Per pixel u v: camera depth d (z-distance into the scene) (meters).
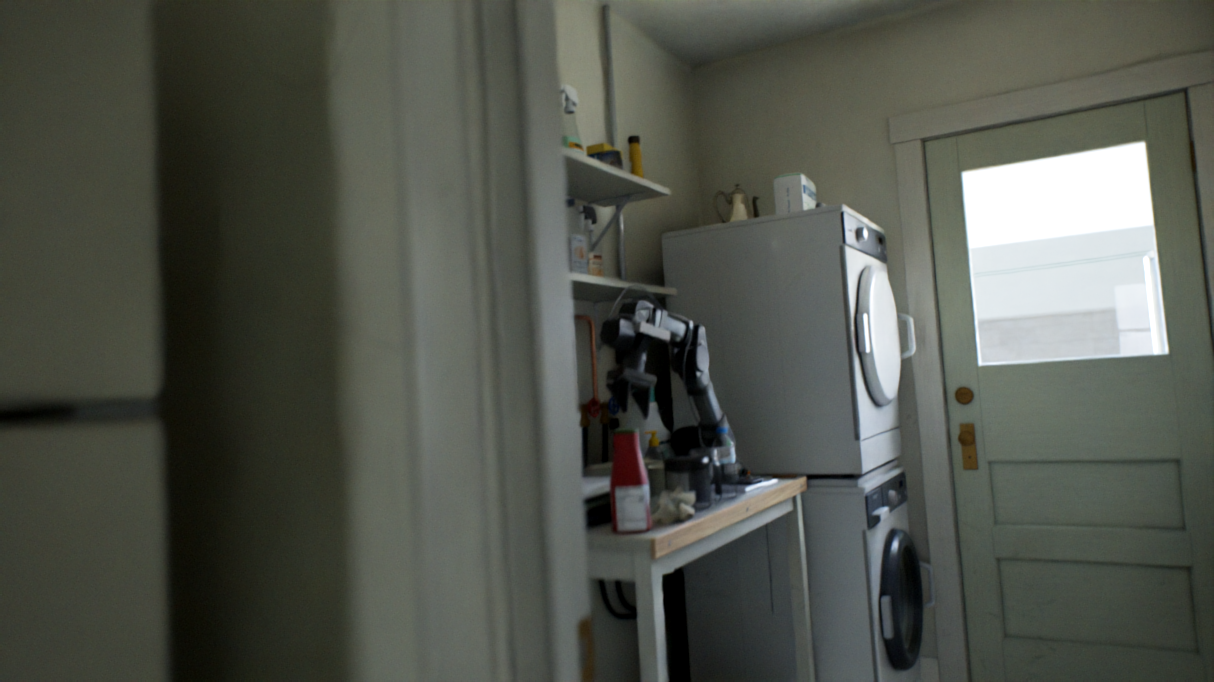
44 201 0.539
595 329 2.695
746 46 3.348
